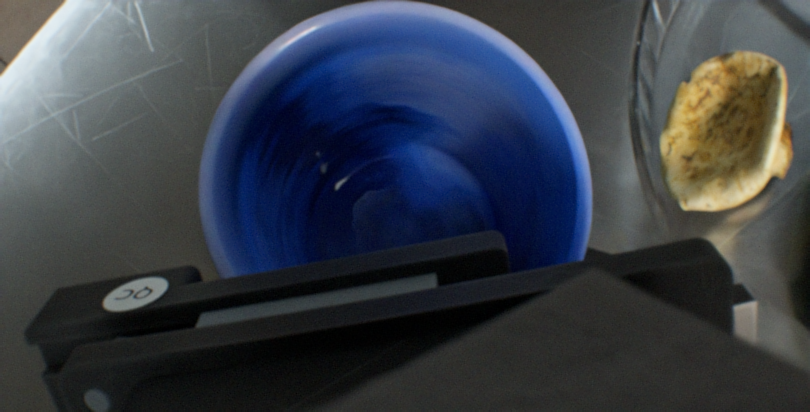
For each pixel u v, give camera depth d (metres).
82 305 0.144
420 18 0.183
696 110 0.301
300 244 0.234
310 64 0.190
